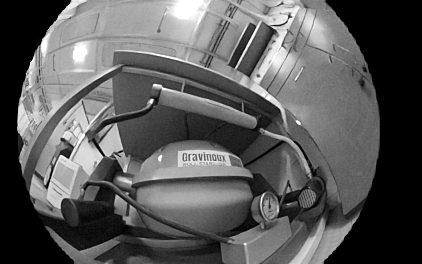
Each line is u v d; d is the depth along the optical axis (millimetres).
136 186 349
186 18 841
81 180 445
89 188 194
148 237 447
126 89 485
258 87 967
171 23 872
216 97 591
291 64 323
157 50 1120
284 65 367
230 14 778
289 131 591
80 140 746
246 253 72
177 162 344
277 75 421
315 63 189
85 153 723
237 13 762
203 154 369
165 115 649
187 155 361
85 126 1628
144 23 787
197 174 287
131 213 615
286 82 368
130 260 134
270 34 670
